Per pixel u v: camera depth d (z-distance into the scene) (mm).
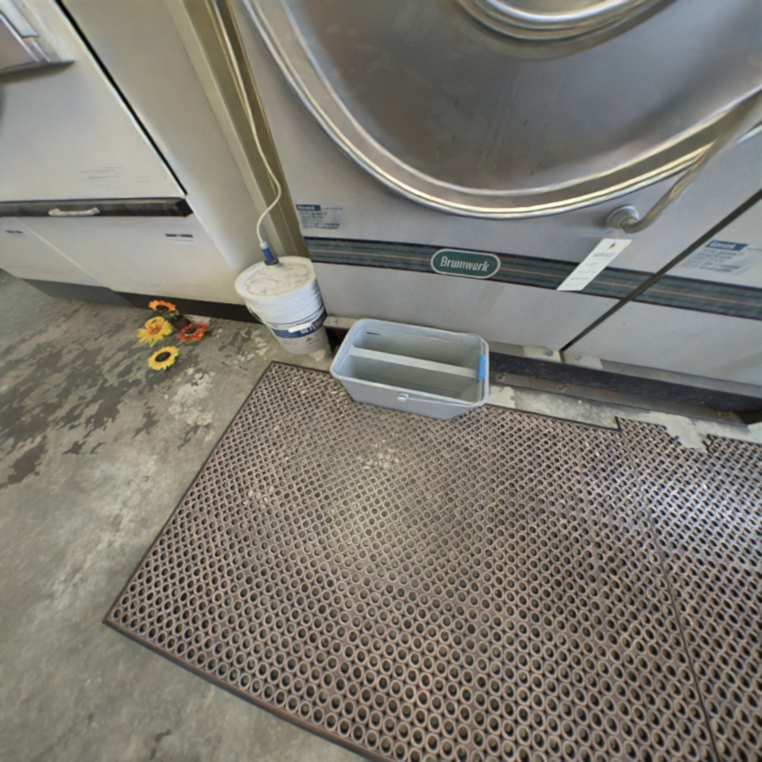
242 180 739
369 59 266
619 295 495
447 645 467
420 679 436
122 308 1274
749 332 486
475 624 485
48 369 1008
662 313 506
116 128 455
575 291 517
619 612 488
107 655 468
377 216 476
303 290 697
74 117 448
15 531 616
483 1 187
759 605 470
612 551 550
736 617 460
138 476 711
